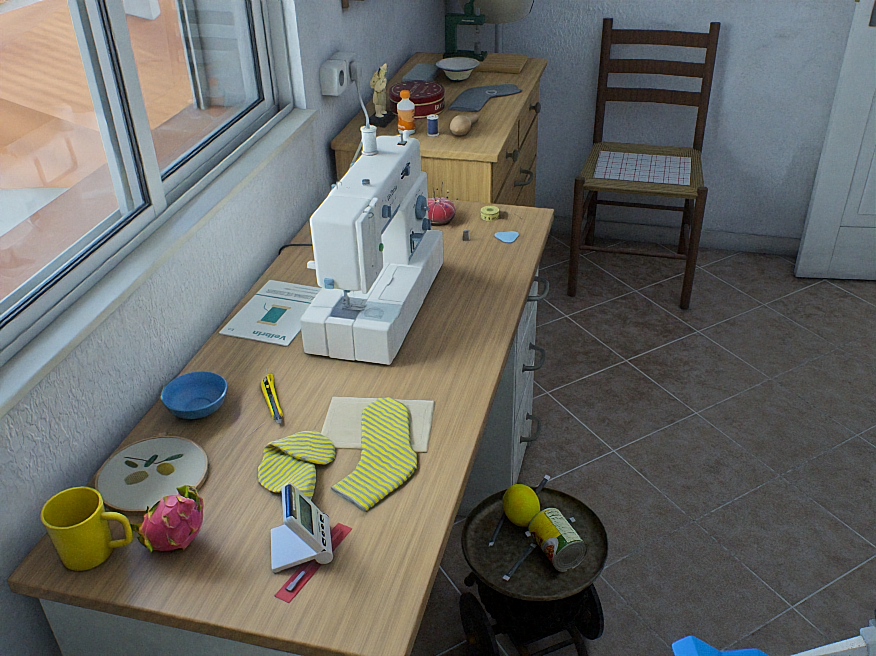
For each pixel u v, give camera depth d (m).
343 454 1.389
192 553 1.225
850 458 2.425
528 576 1.705
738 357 2.834
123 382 1.468
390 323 1.550
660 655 1.917
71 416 1.342
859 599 2.028
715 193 3.332
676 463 2.425
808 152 3.160
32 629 1.312
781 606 2.017
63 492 1.205
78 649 1.287
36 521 1.291
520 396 2.127
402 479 1.329
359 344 1.566
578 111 3.291
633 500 2.311
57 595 1.181
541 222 2.048
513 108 2.380
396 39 2.684
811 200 3.083
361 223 1.432
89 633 1.254
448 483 1.329
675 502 2.301
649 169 2.992
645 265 3.347
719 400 2.652
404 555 1.212
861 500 2.291
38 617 1.323
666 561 2.136
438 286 1.816
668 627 1.977
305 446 1.375
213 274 1.728
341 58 2.177
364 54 2.421
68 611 1.235
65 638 1.279
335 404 1.491
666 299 3.139
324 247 1.475
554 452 2.475
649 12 3.035
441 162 2.174
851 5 2.866
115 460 1.377
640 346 2.899
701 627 1.975
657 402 2.651
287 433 1.435
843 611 2.001
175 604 1.152
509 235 1.987
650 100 3.128
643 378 2.753
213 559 1.215
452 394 1.511
